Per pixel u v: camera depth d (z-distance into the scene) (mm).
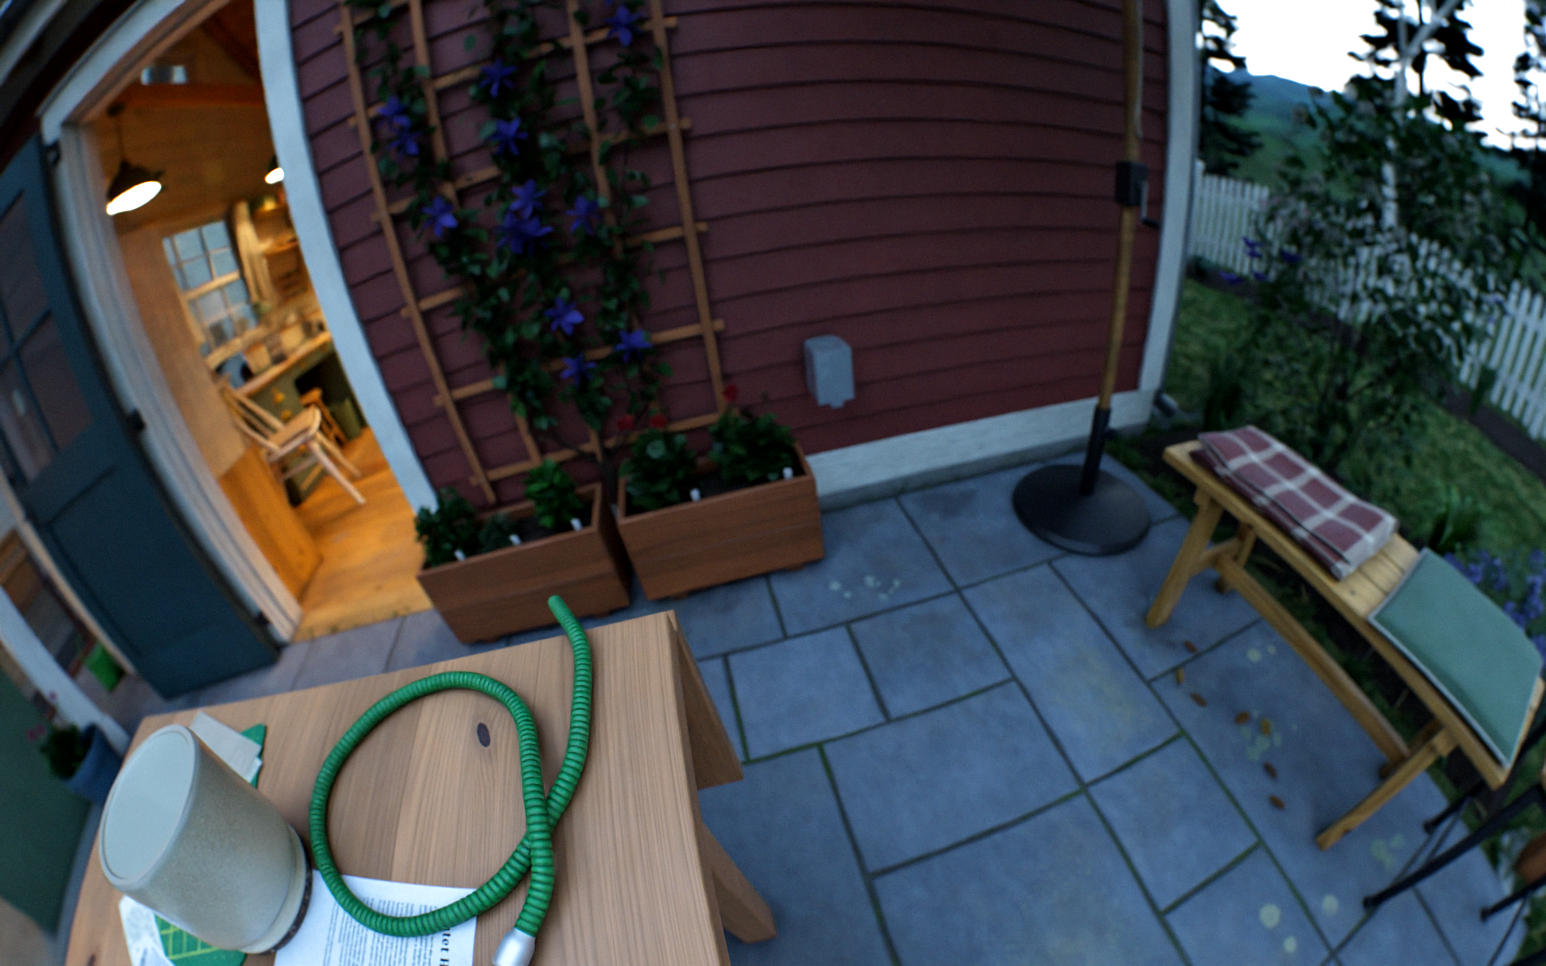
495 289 1091
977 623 1311
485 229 999
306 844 235
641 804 283
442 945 201
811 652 1289
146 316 806
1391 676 888
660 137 1002
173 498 957
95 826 575
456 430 1220
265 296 2336
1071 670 1155
